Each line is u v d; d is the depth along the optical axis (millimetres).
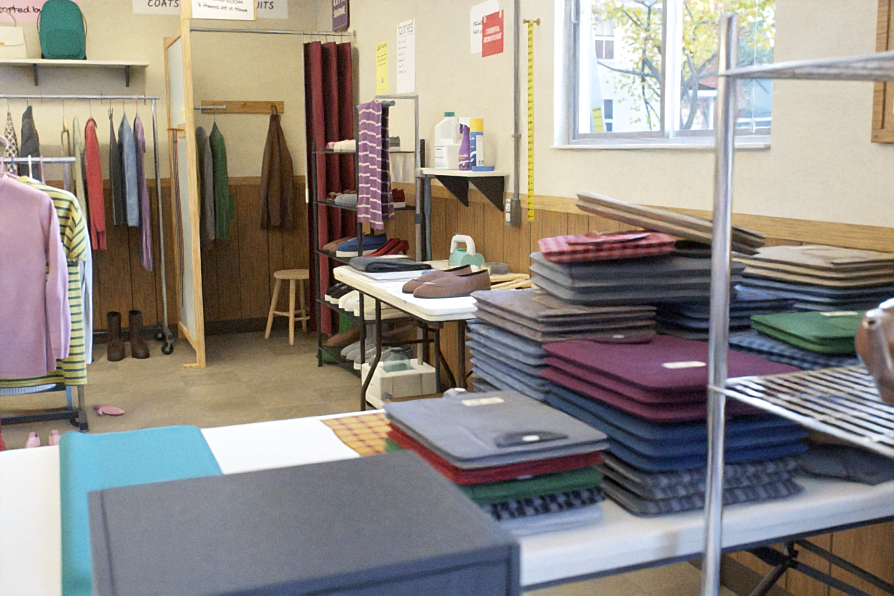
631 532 1340
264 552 840
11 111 6114
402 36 5122
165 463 1622
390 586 818
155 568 810
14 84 6100
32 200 2977
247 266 6785
